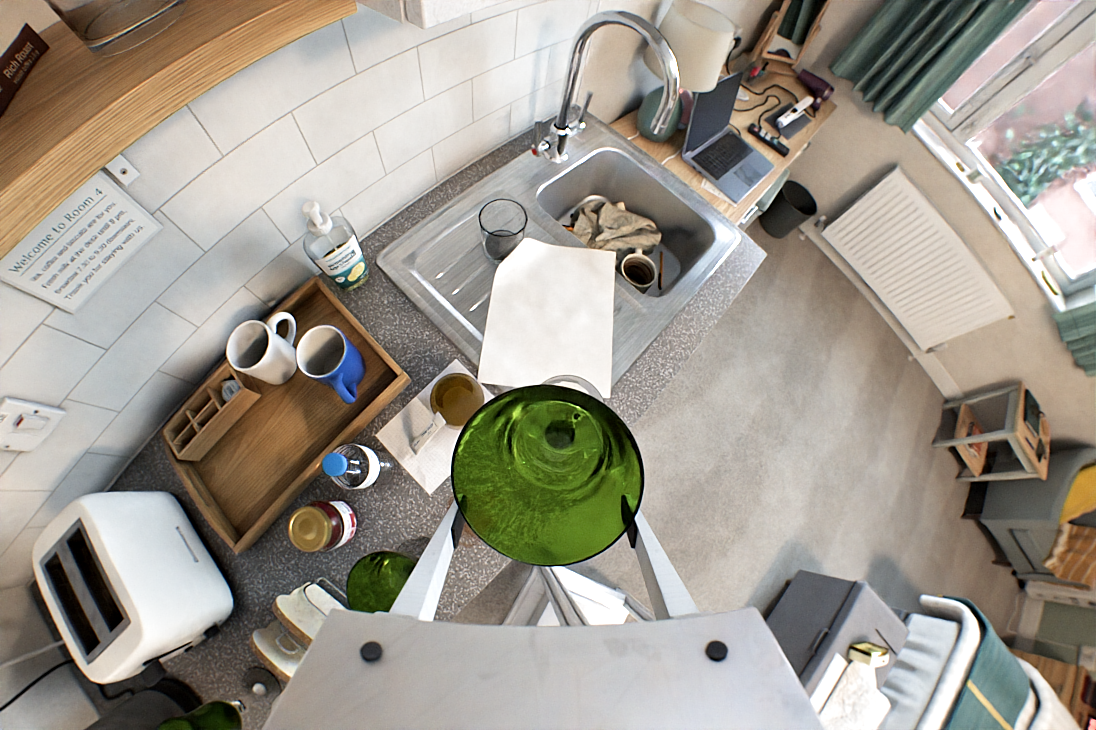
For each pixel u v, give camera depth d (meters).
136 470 0.467
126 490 0.453
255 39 0.147
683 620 0.093
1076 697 0.838
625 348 0.651
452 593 0.506
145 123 0.131
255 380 0.542
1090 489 1.079
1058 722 0.646
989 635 0.777
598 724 0.065
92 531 0.285
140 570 0.308
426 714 0.065
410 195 0.671
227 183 0.361
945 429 1.807
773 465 1.577
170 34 0.129
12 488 0.282
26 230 0.107
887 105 1.168
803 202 1.844
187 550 0.404
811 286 1.920
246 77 0.287
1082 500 1.110
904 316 1.754
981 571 1.555
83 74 0.115
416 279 0.638
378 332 0.604
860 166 1.516
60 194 0.113
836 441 1.659
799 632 1.104
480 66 0.536
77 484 0.384
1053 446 1.362
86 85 0.113
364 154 0.510
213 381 0.487
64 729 0.268
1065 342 1.037
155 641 0.278
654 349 0.660
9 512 0.288
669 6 0.740
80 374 0.318
